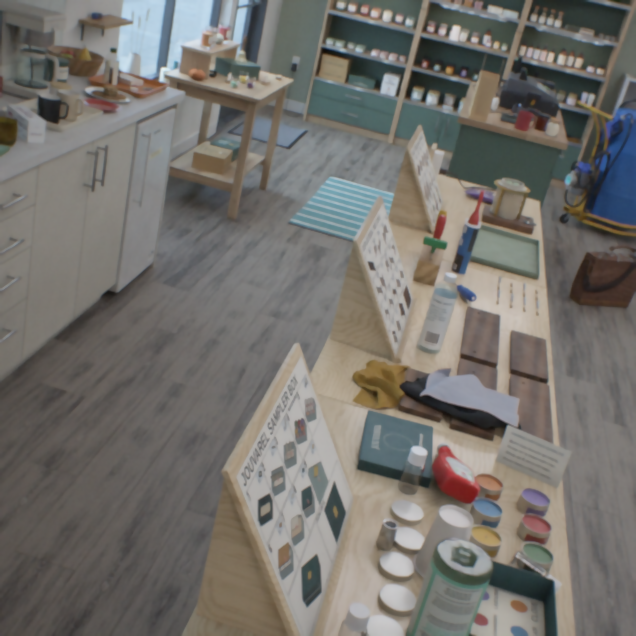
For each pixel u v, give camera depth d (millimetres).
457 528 1538
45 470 3068
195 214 5681
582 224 7464
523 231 3646
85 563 2712
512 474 1958
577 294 5699
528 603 1577
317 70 8598
